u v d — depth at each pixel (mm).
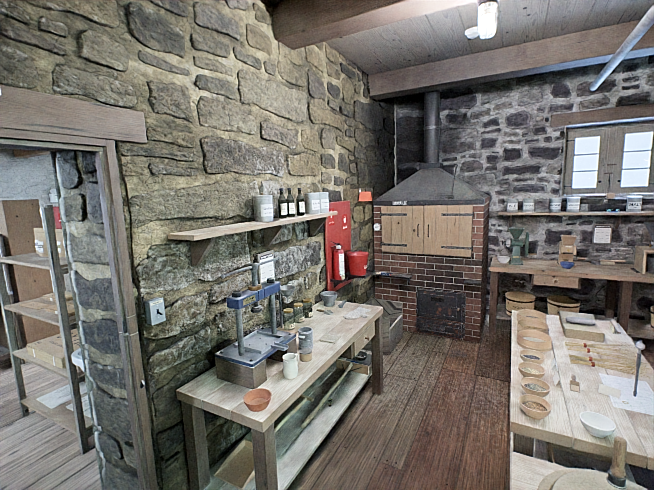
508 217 4555
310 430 2371
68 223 1847
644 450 1387
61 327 2345
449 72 3699
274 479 1678
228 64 2120
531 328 2532
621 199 3959
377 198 4351
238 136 2227
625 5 2698
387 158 4821
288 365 1909
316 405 2644
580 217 4173
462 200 3843
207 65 1967
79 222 1804
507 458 2320
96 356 1934
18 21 1229
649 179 4017
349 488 2128
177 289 1852
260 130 2425
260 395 1744
